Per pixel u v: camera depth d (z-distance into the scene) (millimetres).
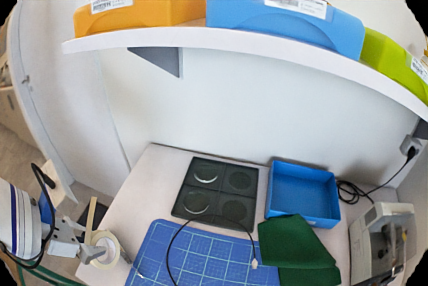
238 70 446
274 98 471
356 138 469
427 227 204
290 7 133
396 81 134
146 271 352
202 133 609
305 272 350
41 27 480
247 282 346
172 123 611
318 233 433
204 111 552
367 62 159
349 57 145
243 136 578
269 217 458
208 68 461
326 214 473
